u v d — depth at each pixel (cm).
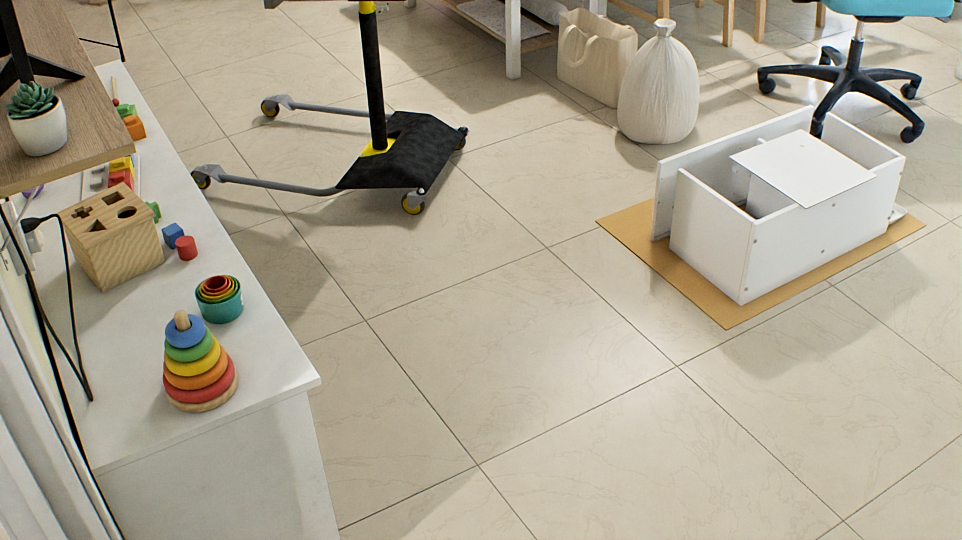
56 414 115.8
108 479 140.6
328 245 284.2
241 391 150.8
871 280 263.5
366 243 284.4
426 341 249.8
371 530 202.4
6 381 108.2
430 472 215.0
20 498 118.6
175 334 141.8
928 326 247.1
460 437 223.1
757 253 246.1
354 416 229.3
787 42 389.4
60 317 166.4
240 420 148.9
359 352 247.1
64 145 128.9
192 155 329.1
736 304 256.7
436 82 365.3
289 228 291.8
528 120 339.7
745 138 276.8
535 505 206.6
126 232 169.2
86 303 169.4
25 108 122.7
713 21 406.8
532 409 229.5
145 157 209.9
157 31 419.2
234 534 163.0
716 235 254.8
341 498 209.5
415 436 223.7
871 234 276.1
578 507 205.7
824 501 203.3
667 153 319.8
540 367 240.8
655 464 214.5
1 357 106.1
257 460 155.9
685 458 215.4
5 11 124.3
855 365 236.7
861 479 207.4
